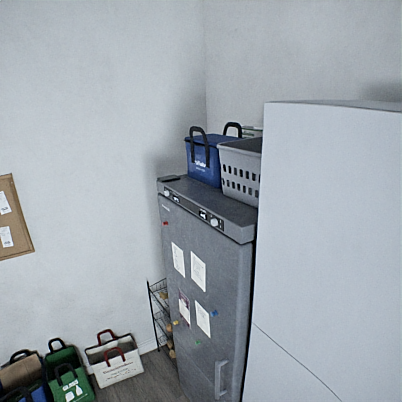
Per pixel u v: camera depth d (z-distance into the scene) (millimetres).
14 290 1574
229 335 1015
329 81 1065
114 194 1716
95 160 1589
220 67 1616
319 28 1019
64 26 1261
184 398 1886
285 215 679
